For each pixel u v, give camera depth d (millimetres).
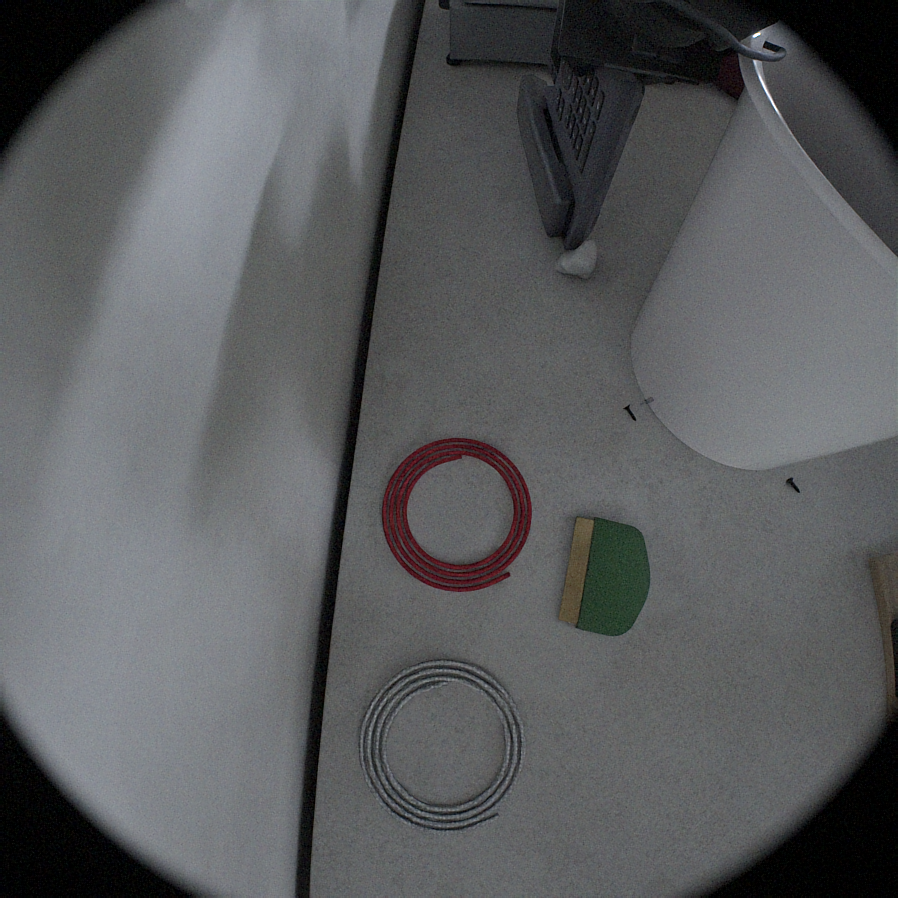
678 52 216
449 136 519
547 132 446
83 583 119
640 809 313
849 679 336
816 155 319
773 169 193
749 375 275
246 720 229
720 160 245
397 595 364
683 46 214
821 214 176
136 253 134
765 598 360
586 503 386
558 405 413
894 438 402
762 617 355
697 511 383
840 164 317
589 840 306
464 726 334
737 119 222
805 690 335
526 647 352
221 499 200
